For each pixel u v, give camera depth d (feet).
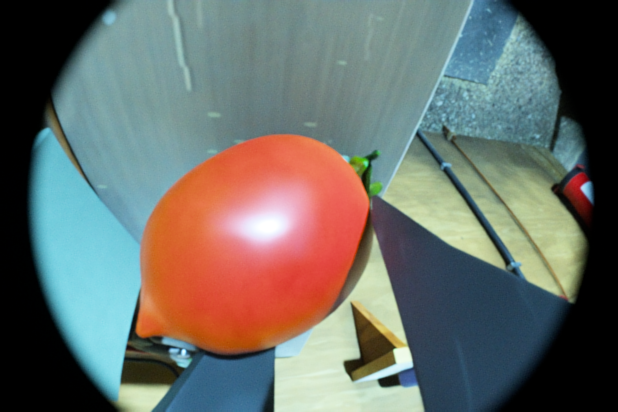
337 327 1.639
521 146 4.221
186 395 0.189
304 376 1.406
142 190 0.332
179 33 0.201
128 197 0.337
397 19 0.218
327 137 0.310
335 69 0.249
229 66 0.233
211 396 0.202
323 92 0.266
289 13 0.206
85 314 0.260
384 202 0.196
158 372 1.283
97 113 0.242
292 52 0.232
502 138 4.208
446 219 2.529
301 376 1.404
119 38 0.195
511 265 2.123
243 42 0.219
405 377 1.173
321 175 0.185
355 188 0.208
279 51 0.229
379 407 1.332
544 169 3.777
